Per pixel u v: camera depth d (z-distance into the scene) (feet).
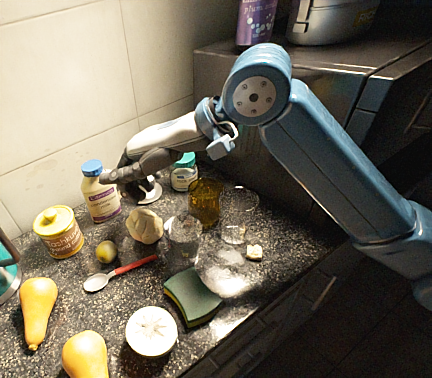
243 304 1.458
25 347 1.478
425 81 1.283
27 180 2.024
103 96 1.998
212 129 1.210
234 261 1.669
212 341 1.344
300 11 1.489
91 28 1.716
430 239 1.155
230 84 1.032
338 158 1.075
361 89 1.202
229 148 0.931
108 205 2.039
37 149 1.941
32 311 1.470
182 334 1.394
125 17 1.791
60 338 1.484
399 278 4.136
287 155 1.147
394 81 1.098
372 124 1.223
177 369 1.277
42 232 1.745
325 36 1.484
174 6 1.930
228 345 1.831
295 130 1.065
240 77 1.002
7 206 2.047
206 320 1.421
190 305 1.411
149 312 1.375
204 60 1.884
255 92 1.013
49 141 1.958
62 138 1.999
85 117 2.009
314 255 1.607
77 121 1.992
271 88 0.983
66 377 1.331
